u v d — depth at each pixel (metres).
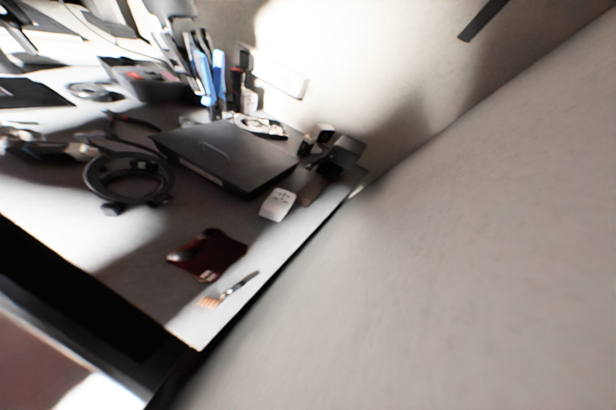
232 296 0.226
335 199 0.410
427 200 0.154
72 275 0.708
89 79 0.396
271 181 0.336
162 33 0.252
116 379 0.147
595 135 0.079
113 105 0.370
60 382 0.135
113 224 0.234
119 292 0.195
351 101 0.425
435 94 0.341
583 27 0.221
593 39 0.168
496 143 0.144
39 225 0.209
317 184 0.367
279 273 0.463
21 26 0.254
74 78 0.383
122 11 0.559
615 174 0.061
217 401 0.144
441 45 0.292
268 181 0.314
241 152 0.337
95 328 0.641
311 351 0.106
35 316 0.162
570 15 0.223
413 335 0.068
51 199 0.229
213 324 0.203
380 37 0.320
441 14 0.270
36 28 0.396
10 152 0.232
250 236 0.285
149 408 0.316
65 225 0.217
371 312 0.095
